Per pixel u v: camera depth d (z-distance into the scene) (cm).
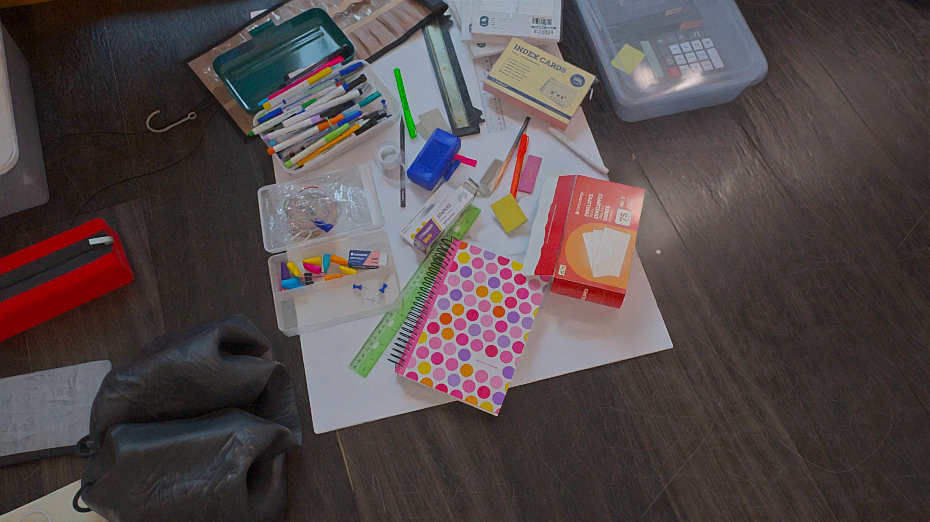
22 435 92.0
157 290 102.0
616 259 97.0
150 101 116.1
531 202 107.0
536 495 89.8
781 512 88.6
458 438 92.8
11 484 90.8
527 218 105.8
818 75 117.2
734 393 95.0
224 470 80.4
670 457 91.6
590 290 95.9
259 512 82.0
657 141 112.0
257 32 117.6
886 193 107.7
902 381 95.5
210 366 84.9
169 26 122.8
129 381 82.8
